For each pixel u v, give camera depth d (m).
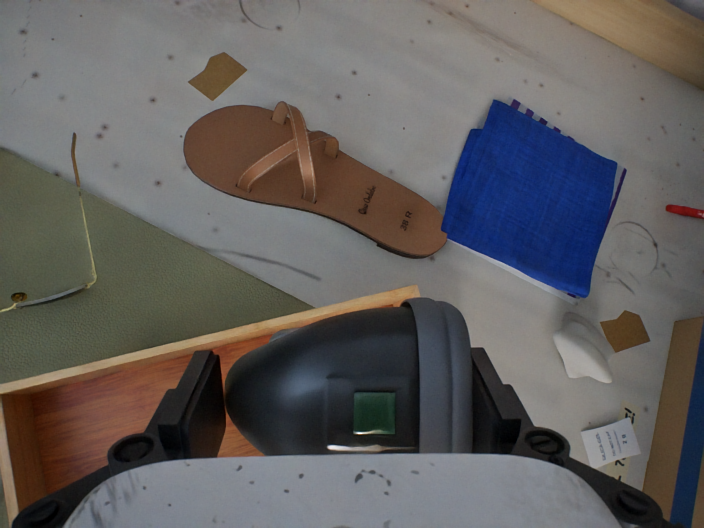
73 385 0.380
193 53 0.475
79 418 0.376
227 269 0.434
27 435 0.350
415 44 0.533
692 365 0.484
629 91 0.586
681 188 0.571
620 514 0.113
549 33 0.578
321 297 0.451
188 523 0.086
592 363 0.461
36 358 0.387
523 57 0.562
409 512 0.088
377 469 0.097
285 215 0.461
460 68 0.540
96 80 0.449
